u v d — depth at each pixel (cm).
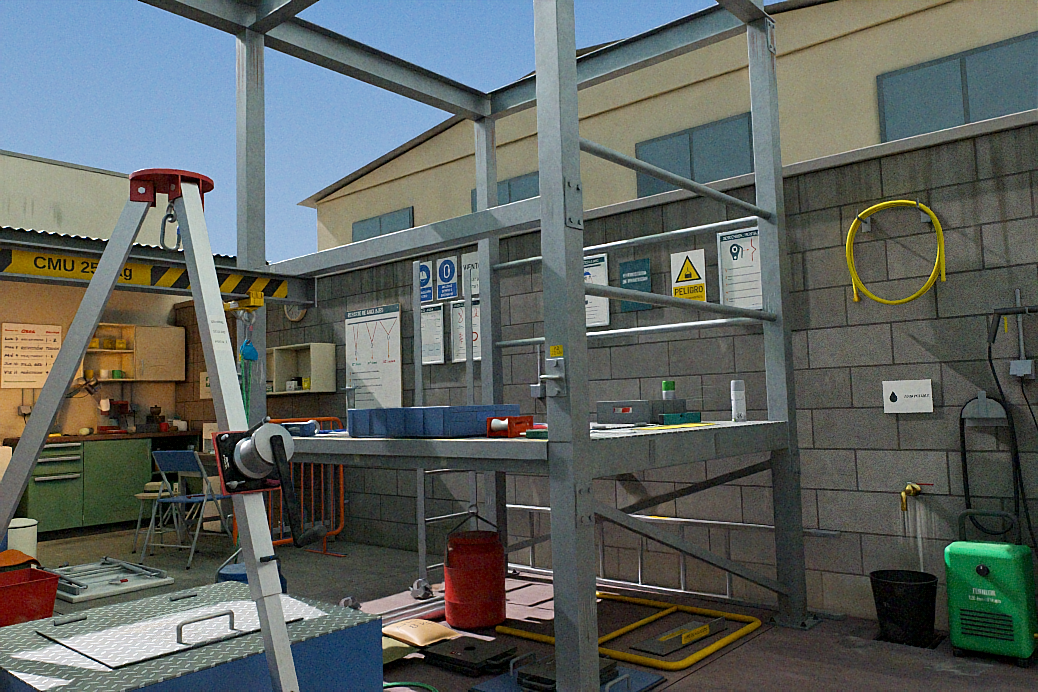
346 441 318.4
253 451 180.1
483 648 328.3
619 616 391.8
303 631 203.9
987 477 344.2
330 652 203.2
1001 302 343.3
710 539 429.1
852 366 383.5
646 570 454.6
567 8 259.9
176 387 840.7
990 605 309.0
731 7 378.5
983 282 348.1
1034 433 333.5
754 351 416.7
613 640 352.8
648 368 458.9
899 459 367.9
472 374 503.1
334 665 203.9
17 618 399.8
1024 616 302.2
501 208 269.4
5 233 572.9
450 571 380.7
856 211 371.7
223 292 326.8
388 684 302.7
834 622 370.1
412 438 302.2
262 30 386.9
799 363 400.7
